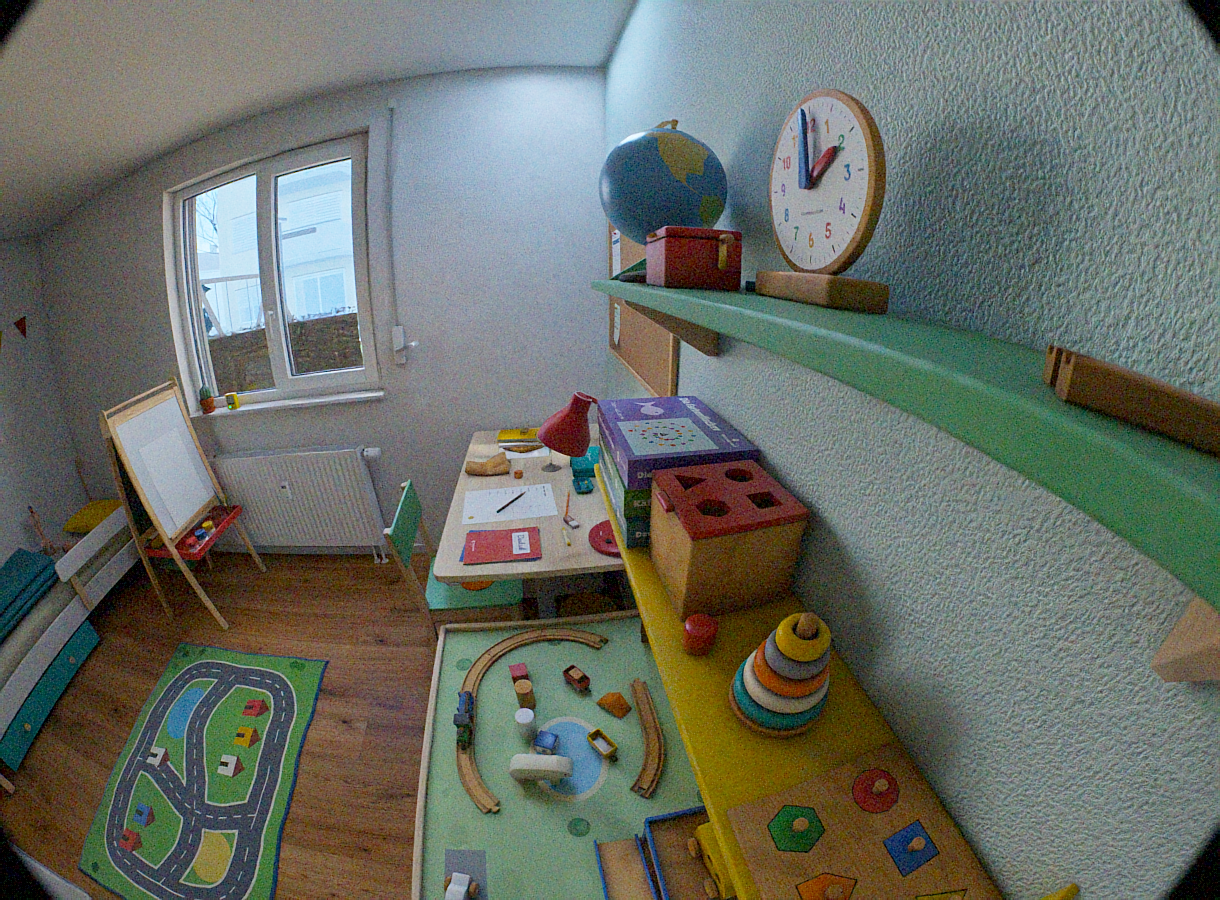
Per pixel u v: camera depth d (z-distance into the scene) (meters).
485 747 0.734
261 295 1.606
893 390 0.113
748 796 0.273
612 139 1.440
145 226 1.188
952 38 0.160
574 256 1.765
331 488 1.836
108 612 1.197
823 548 0.465
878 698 0.341
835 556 0.441
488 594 1.360
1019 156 0.158
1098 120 0.087
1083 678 0.130
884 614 0.352
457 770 0.671
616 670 0.956
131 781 0.522
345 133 1.378
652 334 1.119
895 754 0.271
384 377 1.813
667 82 0.782
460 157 1.506
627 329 1.420
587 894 0.441
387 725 1.181
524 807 0.608
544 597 1.157
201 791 0.664
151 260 1.274
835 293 0.262
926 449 0.305
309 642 1.477
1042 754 0.140
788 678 0.322
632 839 0.546
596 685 0.912
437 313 1.754
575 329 1.890
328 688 1.277
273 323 1.657
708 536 0.441
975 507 0.251
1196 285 0.062
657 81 0.845
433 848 0.495
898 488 0.342
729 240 0.381
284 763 0.912
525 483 1.497
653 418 0.734
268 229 1.478
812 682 0.315
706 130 0.646
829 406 0.445
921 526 0.311
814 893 0.168
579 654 1.005
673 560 0.504
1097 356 0.141
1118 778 0.070
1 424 0.744
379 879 0.641
